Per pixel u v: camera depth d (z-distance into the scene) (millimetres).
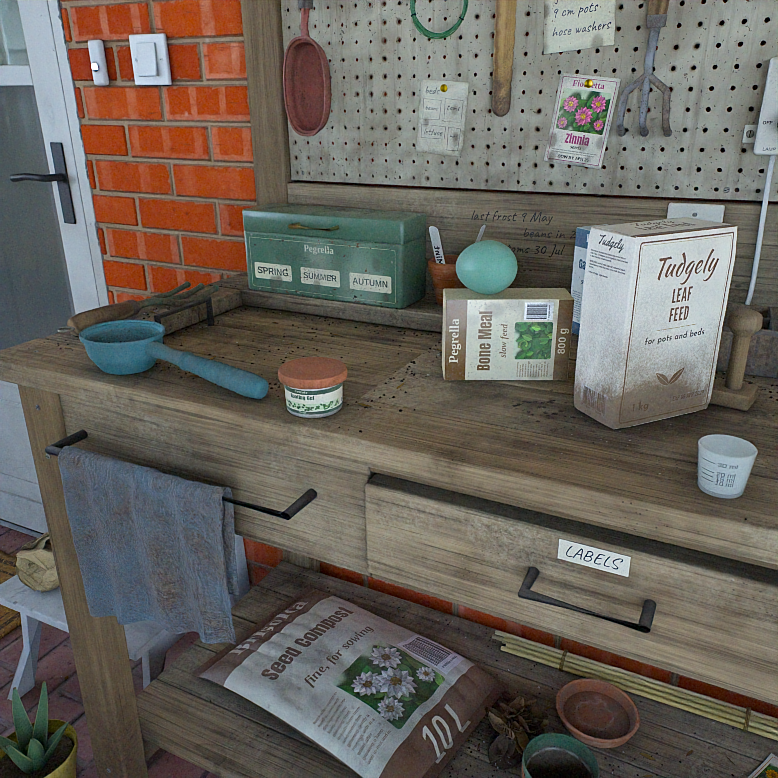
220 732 1173
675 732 1167
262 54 1215
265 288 1209
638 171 1022
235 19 1272
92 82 1467
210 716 1203
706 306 692
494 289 789
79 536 894
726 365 839
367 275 1112
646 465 635
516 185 1106
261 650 1285
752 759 1122
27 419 958
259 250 1189
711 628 600
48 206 1649
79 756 1420
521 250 1125
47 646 1701
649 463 638
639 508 581
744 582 574
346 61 1164
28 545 1493
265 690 1197
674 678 1316
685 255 659
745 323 718
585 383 724
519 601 679
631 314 657
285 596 1485
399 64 1126
